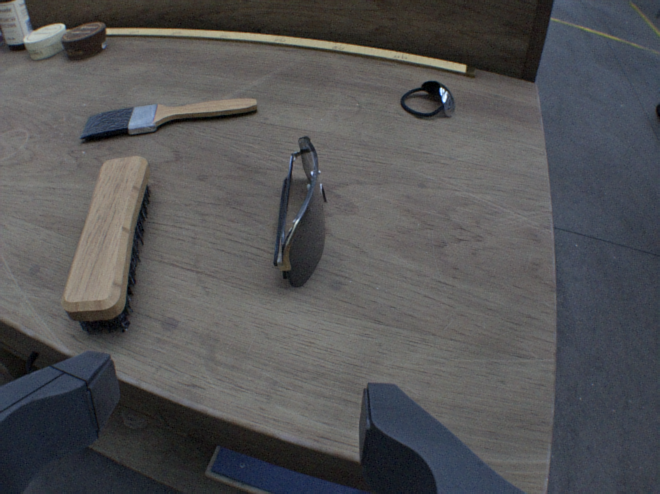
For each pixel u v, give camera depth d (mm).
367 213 439
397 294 375
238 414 301
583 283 1500
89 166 485
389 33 700
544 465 274
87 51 696
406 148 514
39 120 562
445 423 299
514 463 277
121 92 604
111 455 874
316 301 369
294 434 293
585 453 1080
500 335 349
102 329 341
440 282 385
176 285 375
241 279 381
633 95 2619
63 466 1015
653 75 2948
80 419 116
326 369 327
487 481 94
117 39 755
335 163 491
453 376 325
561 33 3305
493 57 674
